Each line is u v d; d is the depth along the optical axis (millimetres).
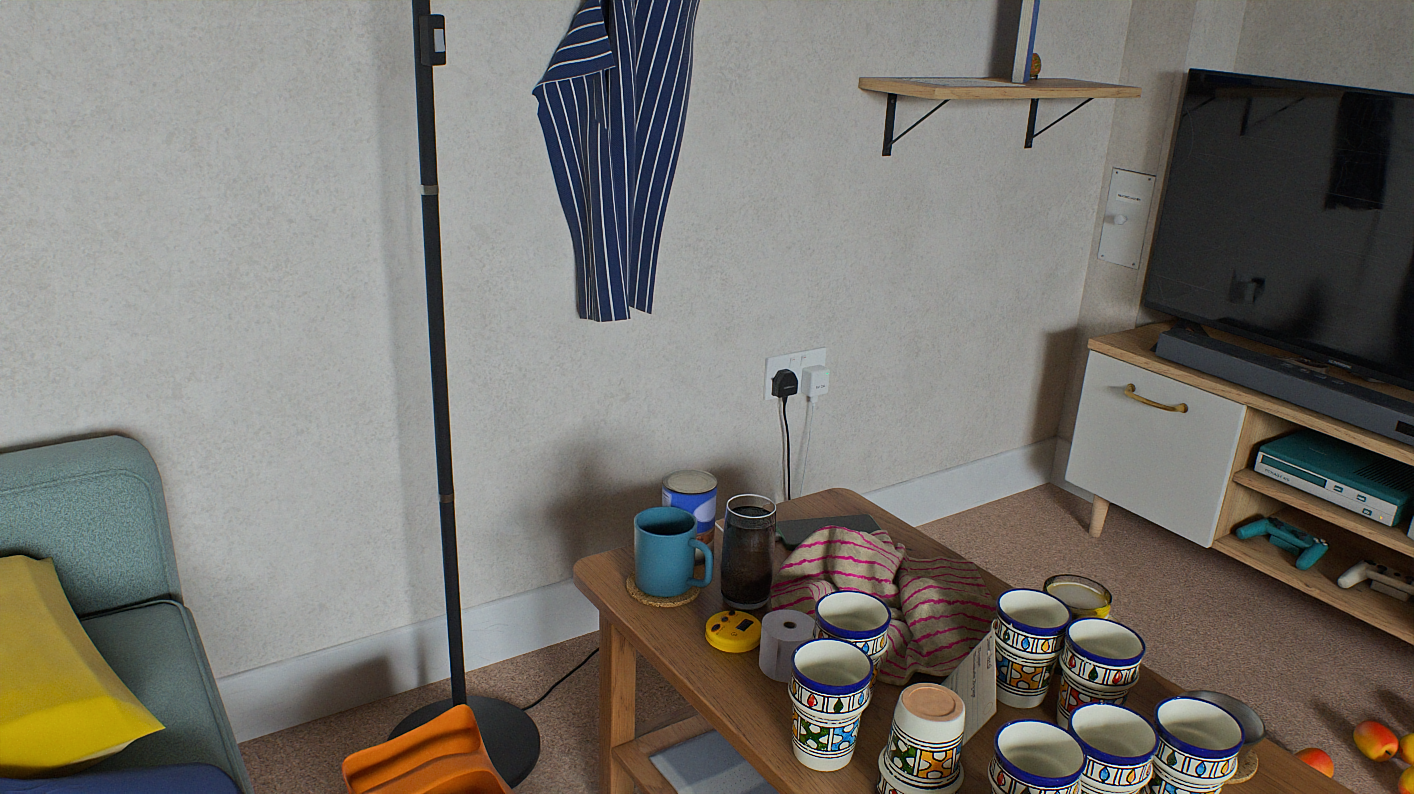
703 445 1999
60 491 1208
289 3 1337
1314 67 2142
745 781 1408
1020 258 2339
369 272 1521
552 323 1723
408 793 1231
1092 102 2299
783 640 1164
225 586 1558
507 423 1740
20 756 891
